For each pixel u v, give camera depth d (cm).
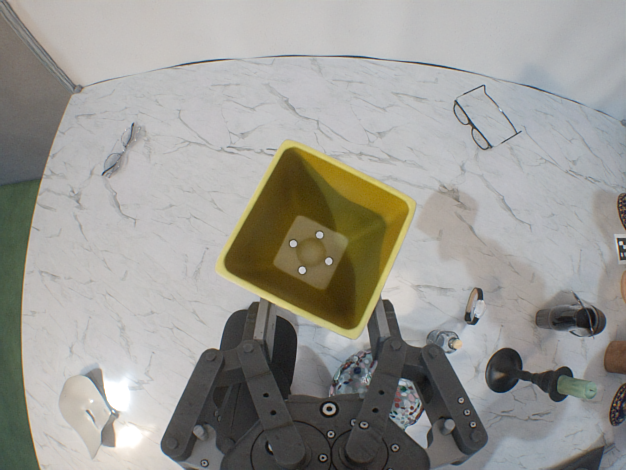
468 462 46.9
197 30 56.5
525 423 48.5
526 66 60.6
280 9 52.9
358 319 16.5
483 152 62.0
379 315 16.1
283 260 24.6
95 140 61.5
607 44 42.3
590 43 45.2
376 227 22.3
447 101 64.9
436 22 53.9
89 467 43.7
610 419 46.5
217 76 65.4
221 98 63.8
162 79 65.5
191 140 61.2
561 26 44.0
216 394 13.9
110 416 45.8
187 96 64.0
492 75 67.0
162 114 62.9
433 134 62.5
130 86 65.3
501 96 66.4
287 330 51.1
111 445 45.8
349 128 62.2
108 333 51.6
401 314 53.9
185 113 62.9
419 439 48.4
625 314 53.6
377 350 15.6
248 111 62.9
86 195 58.2
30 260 54.3
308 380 51.0
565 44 49.2
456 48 61.0
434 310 54.1
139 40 55.1
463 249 56.9
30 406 45.7
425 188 59.5
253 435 10.6
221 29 56.9
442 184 59.8
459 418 10.7
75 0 37.3
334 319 18.2
